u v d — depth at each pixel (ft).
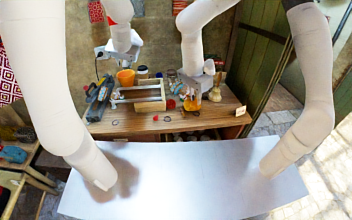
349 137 4.368
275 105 6.468
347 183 2.694
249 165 1.471
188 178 1.385
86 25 2.094
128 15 0.980
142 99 2.056
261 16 1.693
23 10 0.251
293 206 2.673
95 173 0.987
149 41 2.560
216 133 2.872
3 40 0.270
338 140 4.312
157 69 3.024
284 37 1.364
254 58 2.119
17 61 0.322
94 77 2.902
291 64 7.174
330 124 0.624
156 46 2.653
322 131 0.681
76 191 1.156
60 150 0.613
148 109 1.989
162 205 1.156
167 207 1.142
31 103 0.425
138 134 1.812
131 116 1.961
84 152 0.867
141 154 1.604
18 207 2.238
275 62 1.634
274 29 1.505
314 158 3.796
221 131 2.909
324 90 0.726
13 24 0.252
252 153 1.600
